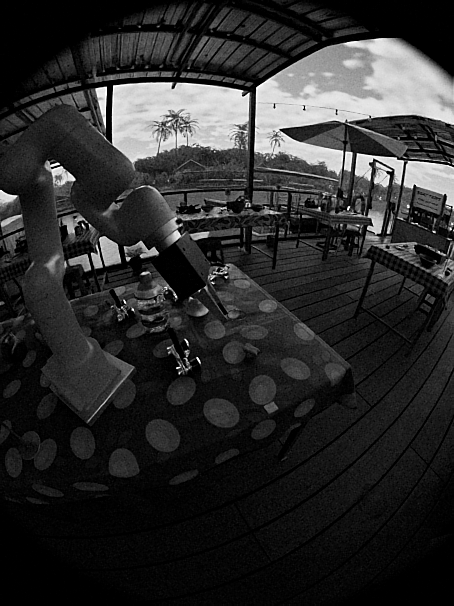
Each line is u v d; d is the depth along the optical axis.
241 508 0.689
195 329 0.598
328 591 0.283
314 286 2.423
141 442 0.319
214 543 0.538
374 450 0.873
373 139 2.395
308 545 0.511
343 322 1.858
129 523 0.553
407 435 0.900
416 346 1.553
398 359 1.439
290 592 0.314
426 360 1.400
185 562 0.443
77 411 0.328
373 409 1.099
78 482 0.233
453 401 1.007
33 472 0.200
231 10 0.605
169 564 0.422
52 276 0.264
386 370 1.355
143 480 0.308
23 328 0.540
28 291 0.228
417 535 0.381
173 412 0.382
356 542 0.473
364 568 0.340
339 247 3.877
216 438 0.343
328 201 3.148
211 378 0.459
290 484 0.783
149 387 0.426
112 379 0.405
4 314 1.742
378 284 2.582
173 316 0.645
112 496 0.452
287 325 0.623
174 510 0.654
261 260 3.033
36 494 0.190
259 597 0.304
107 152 0.221
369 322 1.862
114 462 0.275
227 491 0.759
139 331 0.579
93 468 0.255
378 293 2.364
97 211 0.281
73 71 0.883
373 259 1.529
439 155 3.121
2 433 0.230
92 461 0.265
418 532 0.393
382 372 1.343
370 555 0.391
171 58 1.189
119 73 1.280
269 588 0.343
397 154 2.329
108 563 0.343
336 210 2.910
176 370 0.473
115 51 0.875
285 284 2.440
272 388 0.439
